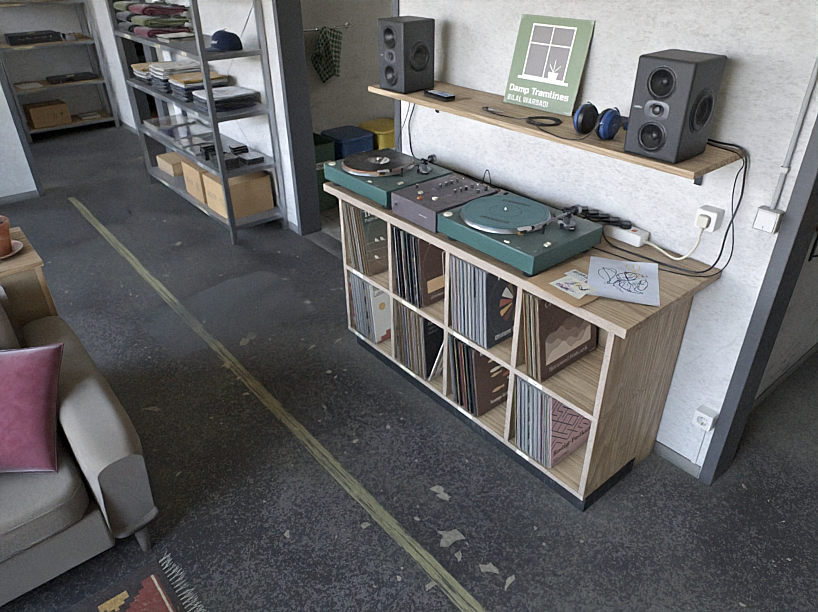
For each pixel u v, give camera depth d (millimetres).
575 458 2301
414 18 2453
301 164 4081
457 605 1929
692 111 1645
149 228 4456
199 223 4527
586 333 2227
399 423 2652
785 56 1666
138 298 3591
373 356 3076
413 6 2701
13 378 1846
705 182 1955
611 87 2096
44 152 6067
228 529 2184
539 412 2185
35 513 1735
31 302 2318
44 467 1835
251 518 2224
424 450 2511
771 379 2735
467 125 2692
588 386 2105
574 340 2189
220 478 2390
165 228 4454
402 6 2755
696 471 2358
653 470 2408
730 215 1929
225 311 3453
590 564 2051
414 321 2614
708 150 1822
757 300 1946
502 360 2237
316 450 2516
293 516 2230
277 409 2737
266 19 3705
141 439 2579
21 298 2290
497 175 2654
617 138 1937
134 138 6468
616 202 2236
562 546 2112
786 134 1728
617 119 1892
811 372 2936
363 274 2815
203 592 1974
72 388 1966
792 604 1923
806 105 1651
